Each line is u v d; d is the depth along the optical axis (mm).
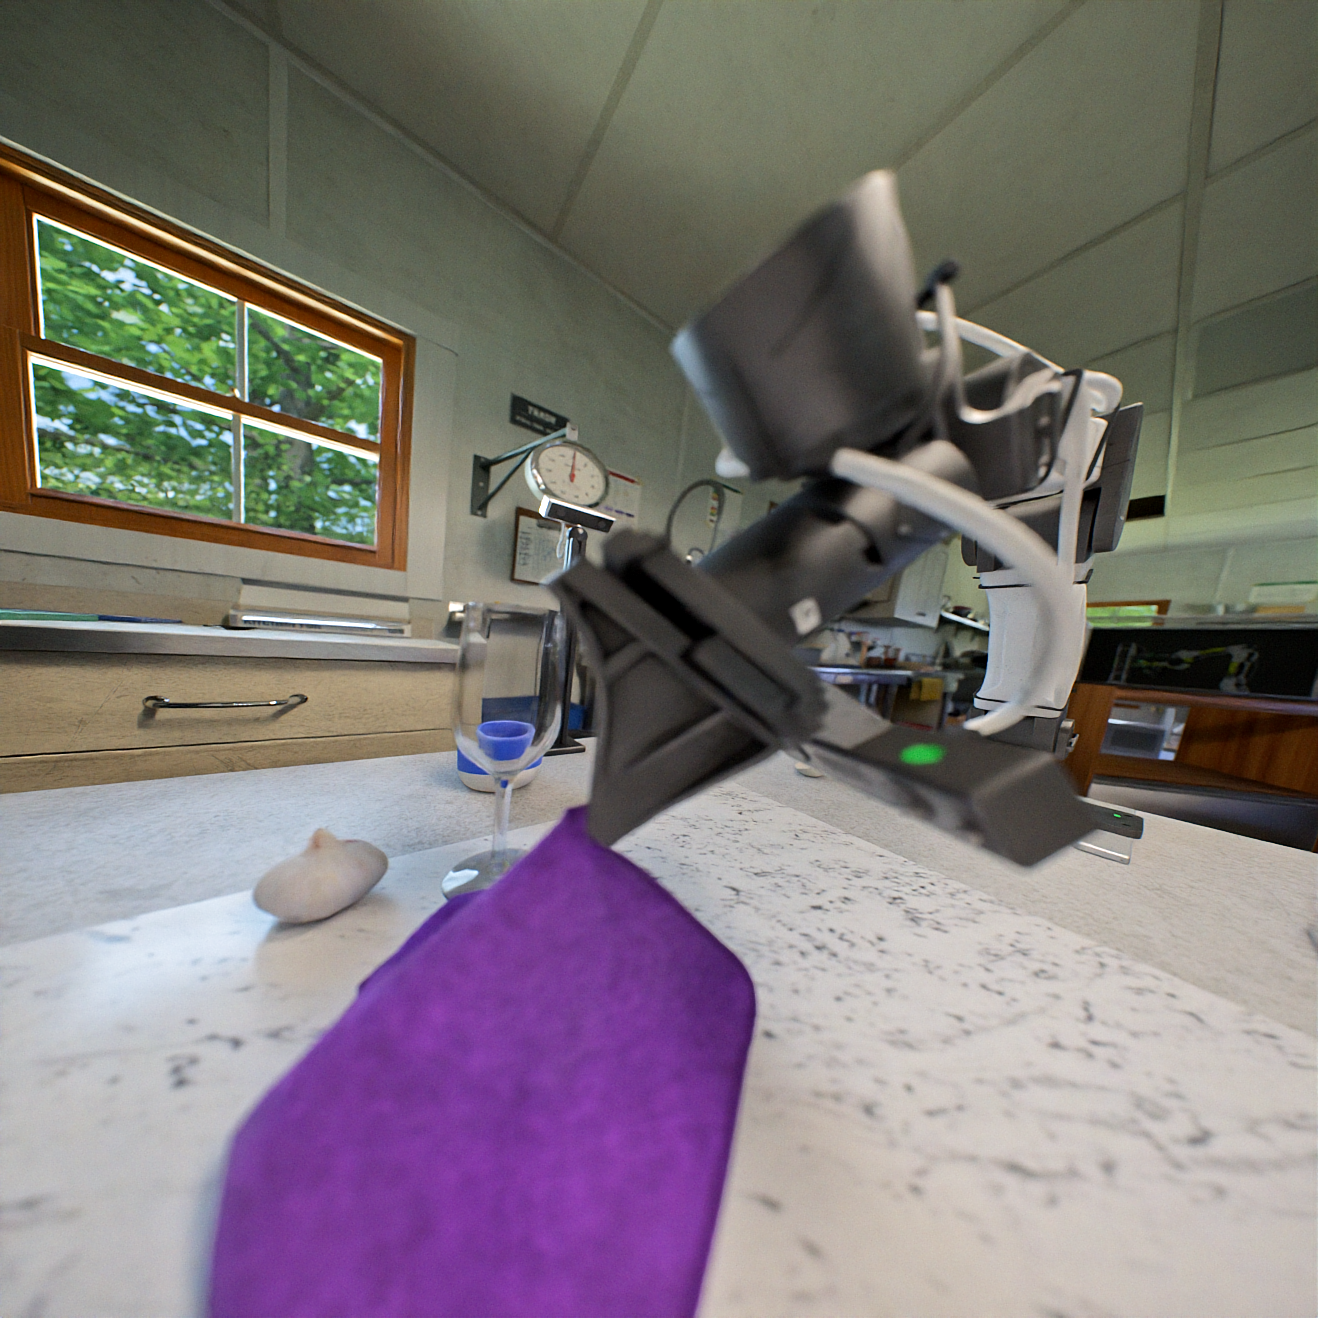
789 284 81
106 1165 98
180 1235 88
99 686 434
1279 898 268
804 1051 139
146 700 456
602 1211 93
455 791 346
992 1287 89
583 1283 83
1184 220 997
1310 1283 93
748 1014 140
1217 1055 149
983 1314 85
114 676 439
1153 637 3055
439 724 651
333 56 820
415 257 993
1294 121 811
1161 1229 100
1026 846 85
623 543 93
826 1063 136
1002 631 352
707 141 912
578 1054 114
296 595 956
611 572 111
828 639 2216
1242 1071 144
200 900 192
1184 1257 96
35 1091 112
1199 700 1443
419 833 270
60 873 204
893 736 126
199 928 174
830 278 80
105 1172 97
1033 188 955
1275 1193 109
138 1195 93
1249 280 1131
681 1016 133
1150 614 9274
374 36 788
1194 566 3358
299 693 537
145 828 251
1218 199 950
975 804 85
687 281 1262
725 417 111
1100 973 187
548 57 799
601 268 1239
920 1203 102
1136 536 3165
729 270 1215
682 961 142
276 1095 94
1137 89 783
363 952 168
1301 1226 103
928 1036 148
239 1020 135
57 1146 101
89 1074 117
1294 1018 170
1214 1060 147
